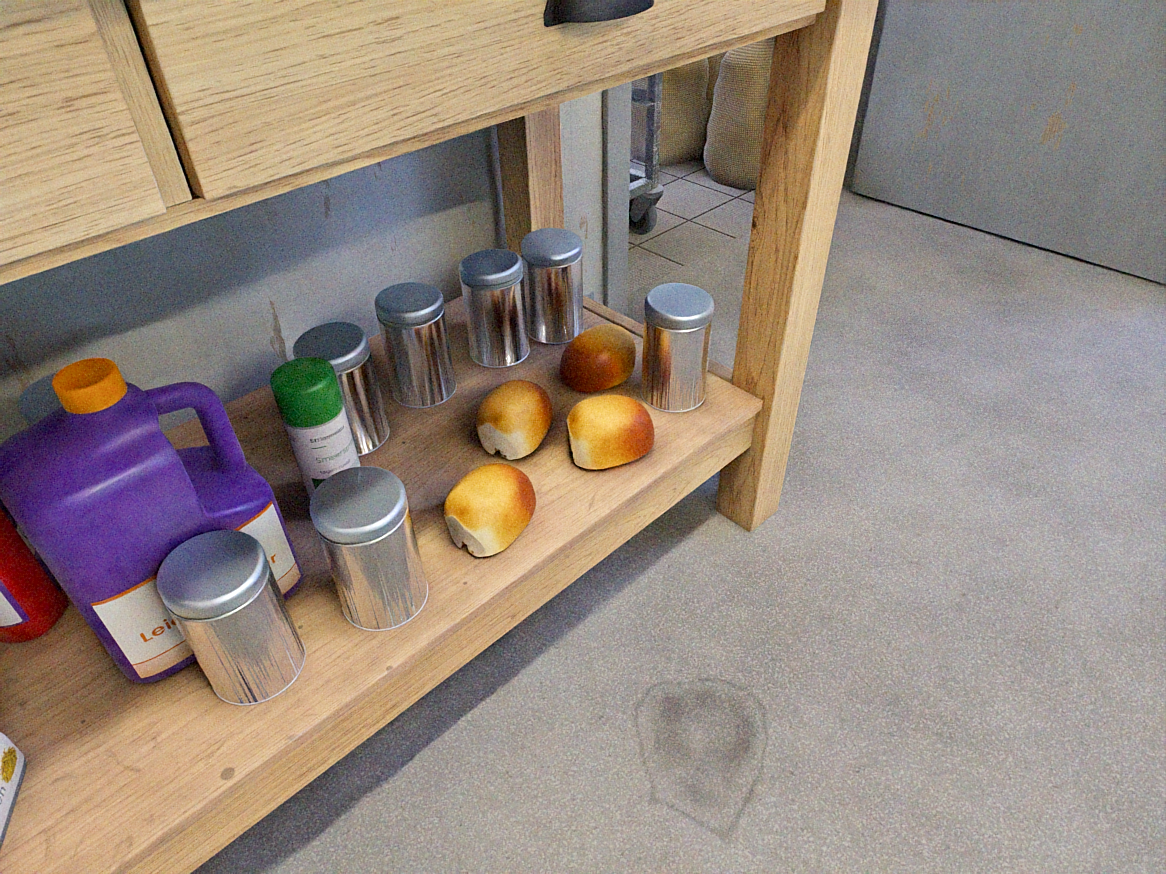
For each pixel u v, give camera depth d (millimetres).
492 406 924
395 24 444
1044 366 1499
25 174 354
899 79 1897
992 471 1277
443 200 1215
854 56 776
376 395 942
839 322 1633
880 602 1080
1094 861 816
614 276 1572
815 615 1066
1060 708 952
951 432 1354
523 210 1218
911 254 1858
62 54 344
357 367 893
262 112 415
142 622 674
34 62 338
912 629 1045
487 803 878
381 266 1191
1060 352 1534
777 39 783
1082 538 1161
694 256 1871
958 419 1381
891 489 1250
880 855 827
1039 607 1067
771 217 889
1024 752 910
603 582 1118
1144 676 982
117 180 382
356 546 683
